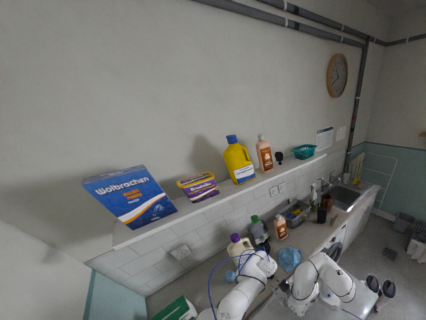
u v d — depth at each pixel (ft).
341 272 1.645
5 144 1.562
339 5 3.600
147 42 1.916
